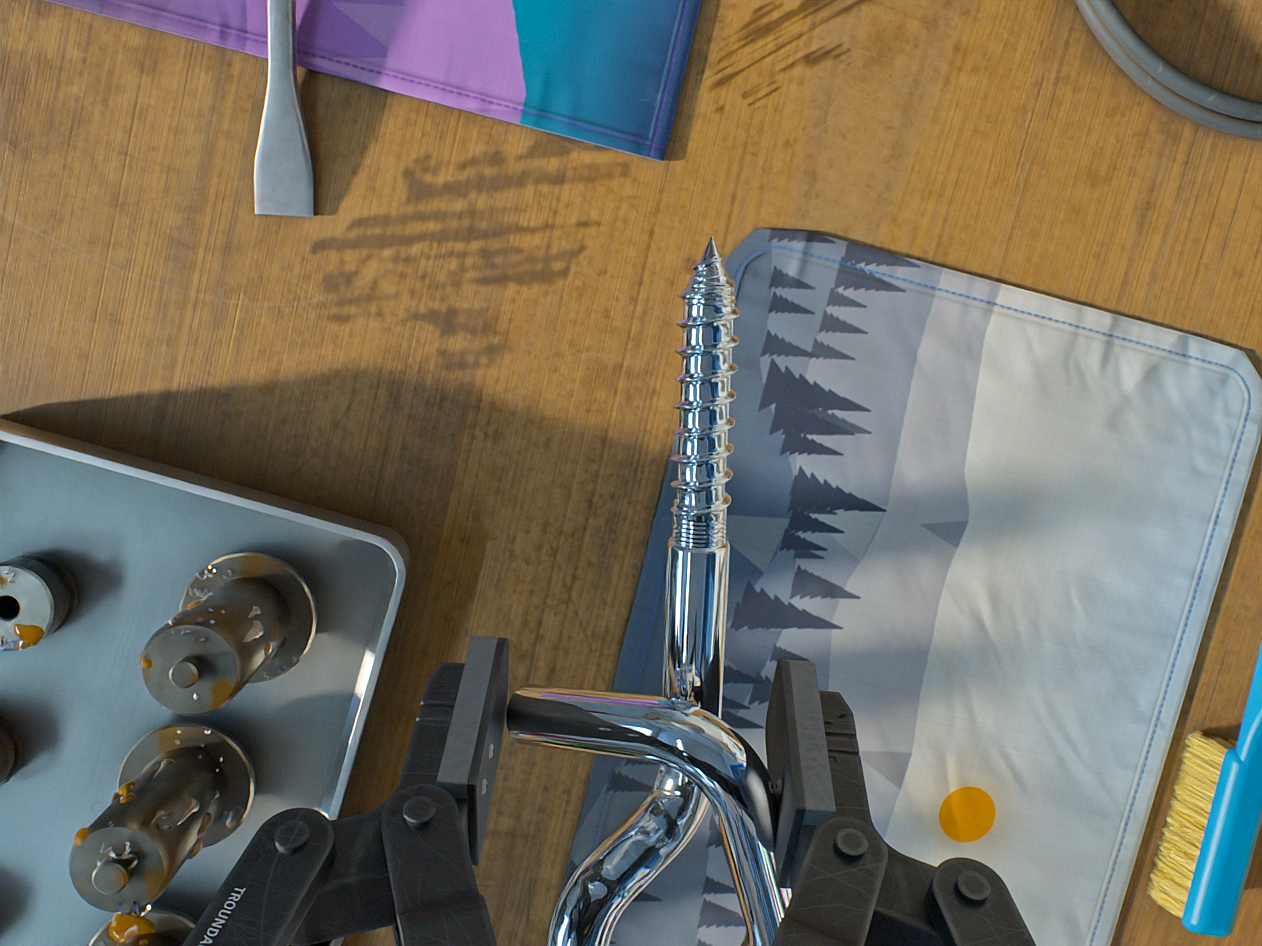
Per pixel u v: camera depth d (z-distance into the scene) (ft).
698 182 1.255
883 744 1.347
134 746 1.213
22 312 1.199
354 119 1.211
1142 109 1.295
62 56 1.175
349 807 1.296
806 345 1.283
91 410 1.218
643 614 1.299
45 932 1.274
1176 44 1.291
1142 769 1.384
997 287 1.297
